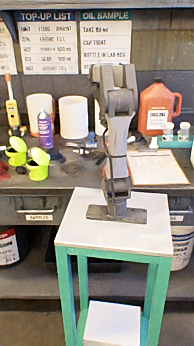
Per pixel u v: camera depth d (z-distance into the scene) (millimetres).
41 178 1158
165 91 1444
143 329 1317
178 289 1523
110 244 831
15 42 1485
